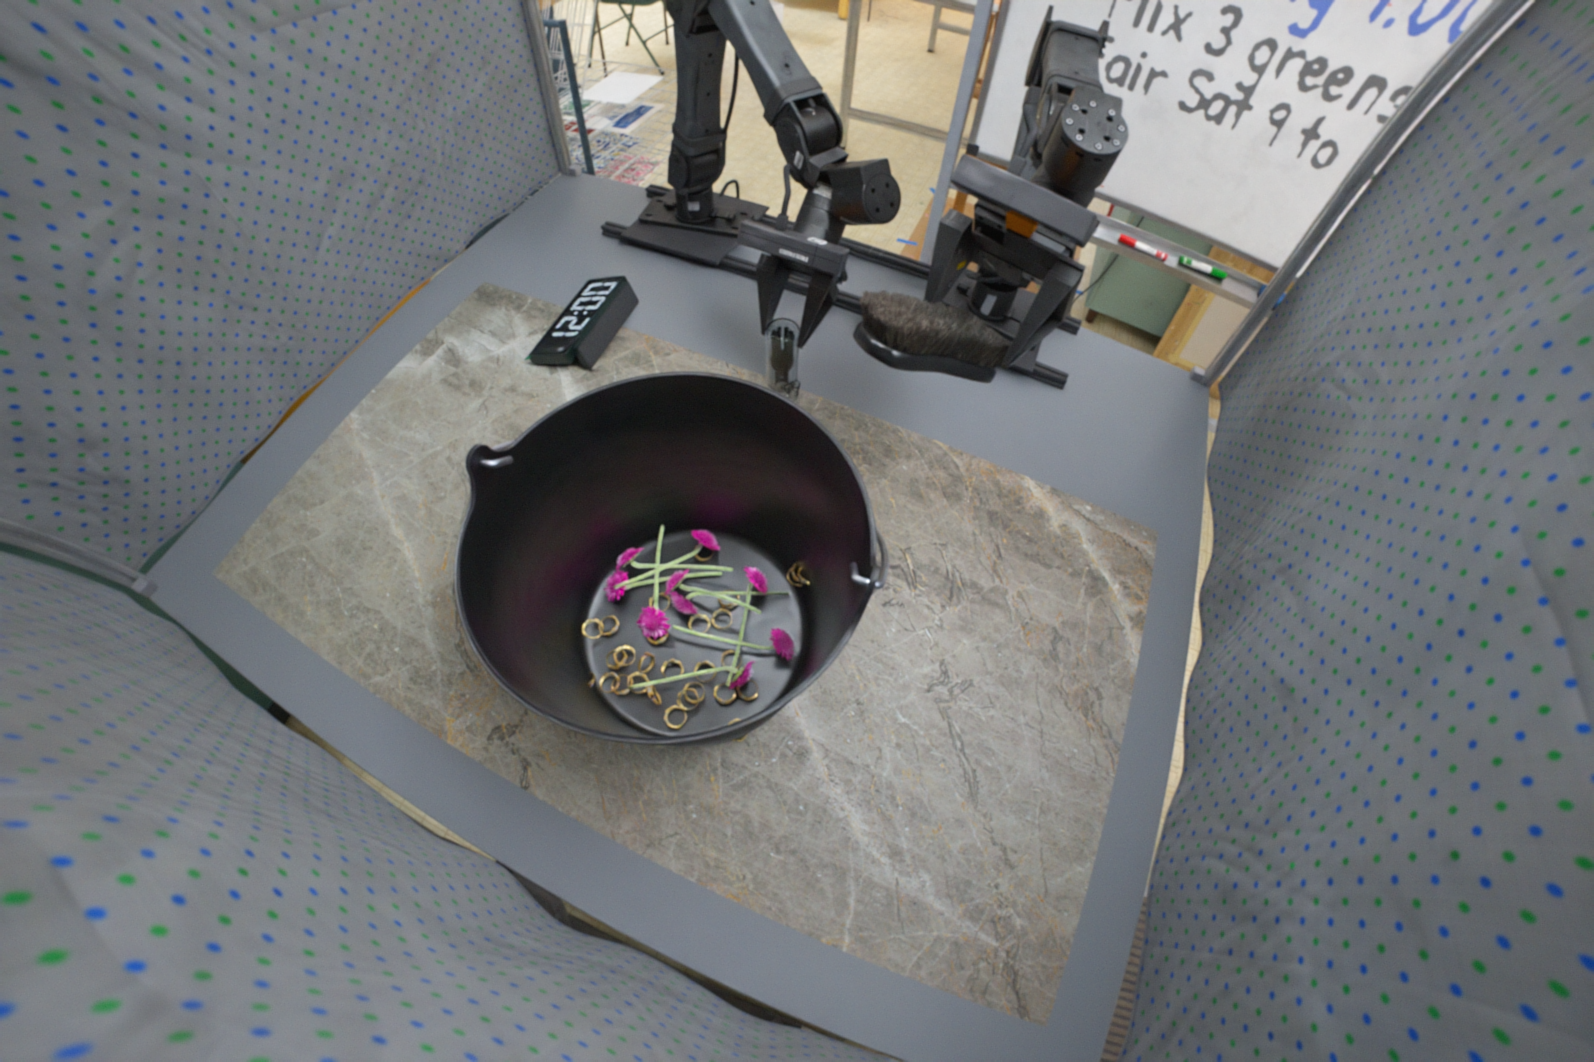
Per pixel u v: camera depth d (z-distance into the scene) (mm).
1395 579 400
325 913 253
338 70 625
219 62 522
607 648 645
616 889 535
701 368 856
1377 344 513
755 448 600
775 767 603
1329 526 516
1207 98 1041
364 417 777
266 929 210
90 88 463
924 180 2789
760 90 646
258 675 592
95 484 562
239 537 672
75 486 548
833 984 509
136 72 478
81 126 468
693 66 711
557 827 557
